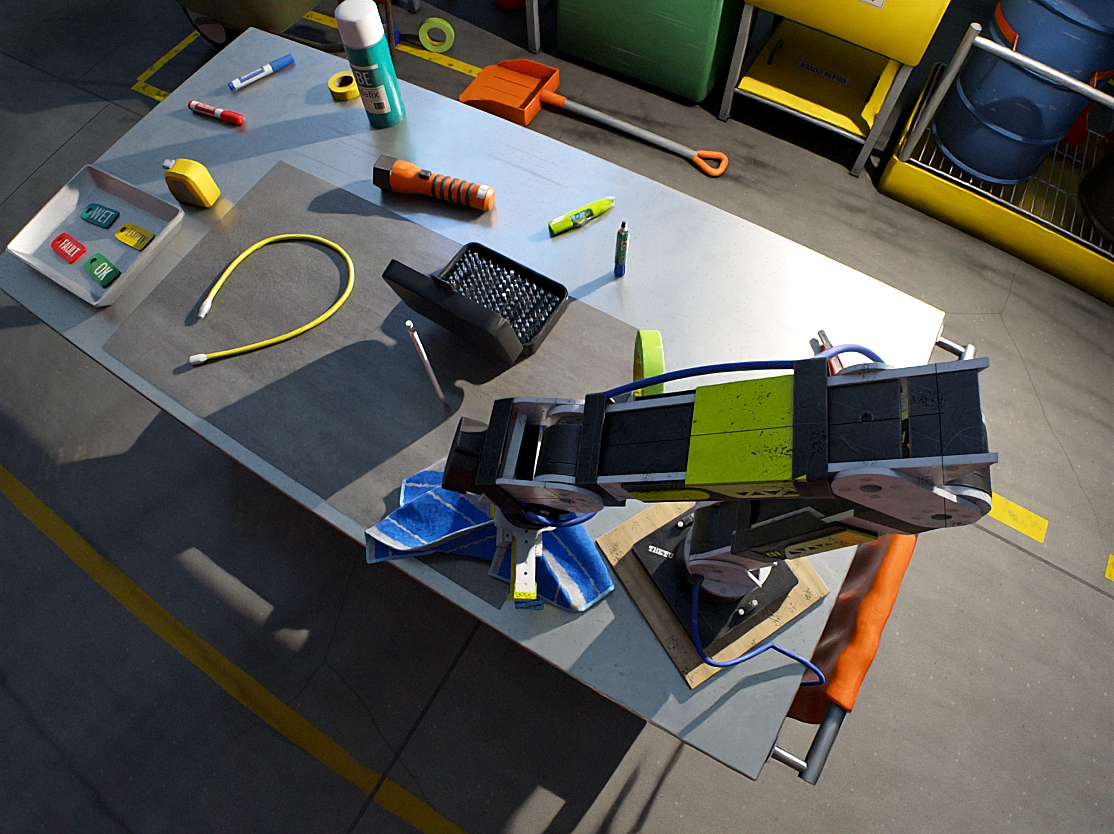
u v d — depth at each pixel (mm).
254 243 923
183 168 895
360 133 1017
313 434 798
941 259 1913
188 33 2390
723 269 905
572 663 690
